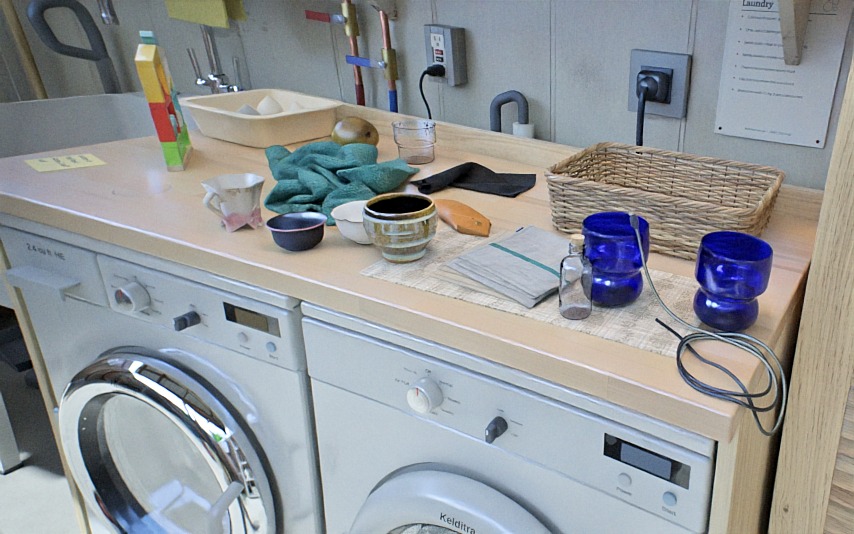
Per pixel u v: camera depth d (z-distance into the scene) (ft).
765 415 2.720
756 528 3.197
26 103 5.492
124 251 3.423
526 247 2.934
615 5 4.147
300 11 5.344
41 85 6.781
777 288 2.817
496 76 4.727
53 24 6.703
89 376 3.664
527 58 4.562
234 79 5.944
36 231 3.673
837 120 3.779
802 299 3.138
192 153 4.152
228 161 4.052
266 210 3.366
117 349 3.827
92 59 6.264
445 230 3.214
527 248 2.924
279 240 2.887
